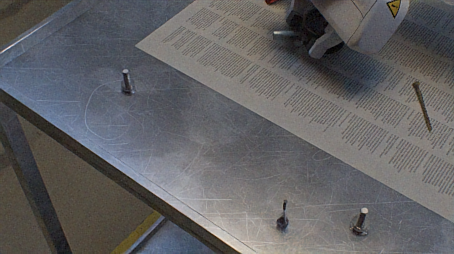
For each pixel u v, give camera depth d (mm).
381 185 581
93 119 639
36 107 624
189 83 677
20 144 764
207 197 571
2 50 686
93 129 630
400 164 598
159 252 1222
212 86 674
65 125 607
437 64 700
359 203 566
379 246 535
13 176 1649
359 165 597
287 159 603
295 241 538
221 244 522
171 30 742
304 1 733
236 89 671
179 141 619
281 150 611
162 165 597
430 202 567
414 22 754
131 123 636
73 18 754
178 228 1261
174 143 617
